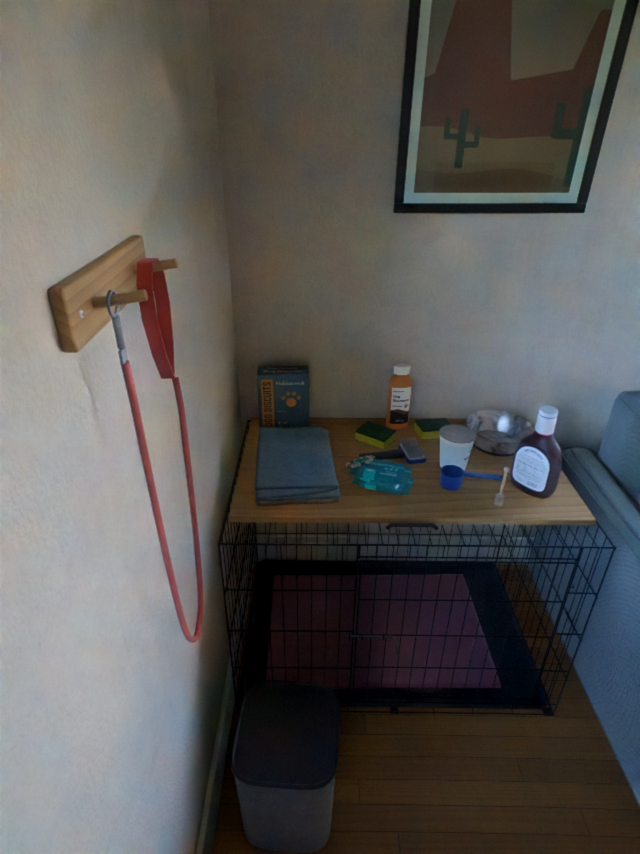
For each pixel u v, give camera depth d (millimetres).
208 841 1218
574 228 1461
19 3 460
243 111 1325
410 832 1302
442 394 1714
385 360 1655
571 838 1298
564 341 1623
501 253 1494
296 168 1387
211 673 1301
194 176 1088
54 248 515
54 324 515
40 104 492
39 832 502
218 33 1249
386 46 1260
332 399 1723
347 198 1423
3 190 434
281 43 1258
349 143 1359
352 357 1650
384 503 1331
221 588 1424
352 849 1271
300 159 1377
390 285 1538
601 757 1458
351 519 1285
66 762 552
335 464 1478
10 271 443
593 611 1475
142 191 769
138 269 668
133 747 752
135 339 740
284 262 1506
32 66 479
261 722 1222
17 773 463
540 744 1483
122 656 703
